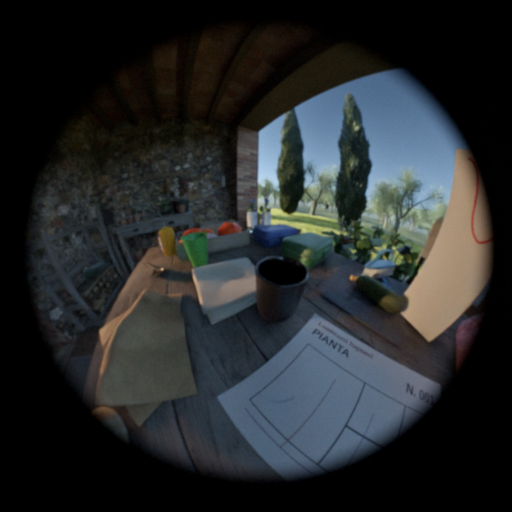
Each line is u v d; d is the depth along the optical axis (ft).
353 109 5.431
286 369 0.333
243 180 5.894
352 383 0.207
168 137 3.493
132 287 0.681
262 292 0.463
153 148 3.341
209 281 0.847
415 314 0.301
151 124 2.571
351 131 7.110
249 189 6.327
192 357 0.355
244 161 5.431
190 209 5.921
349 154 8.577
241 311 0.652
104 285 2.131
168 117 2.852
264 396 0.232
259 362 0.373
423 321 0.231
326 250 1.120
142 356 0.229
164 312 0.520
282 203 25.324
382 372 0.187
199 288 0.758
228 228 1.516
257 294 0.519
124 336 0.235
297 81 1.330
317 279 0.941
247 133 4.700
